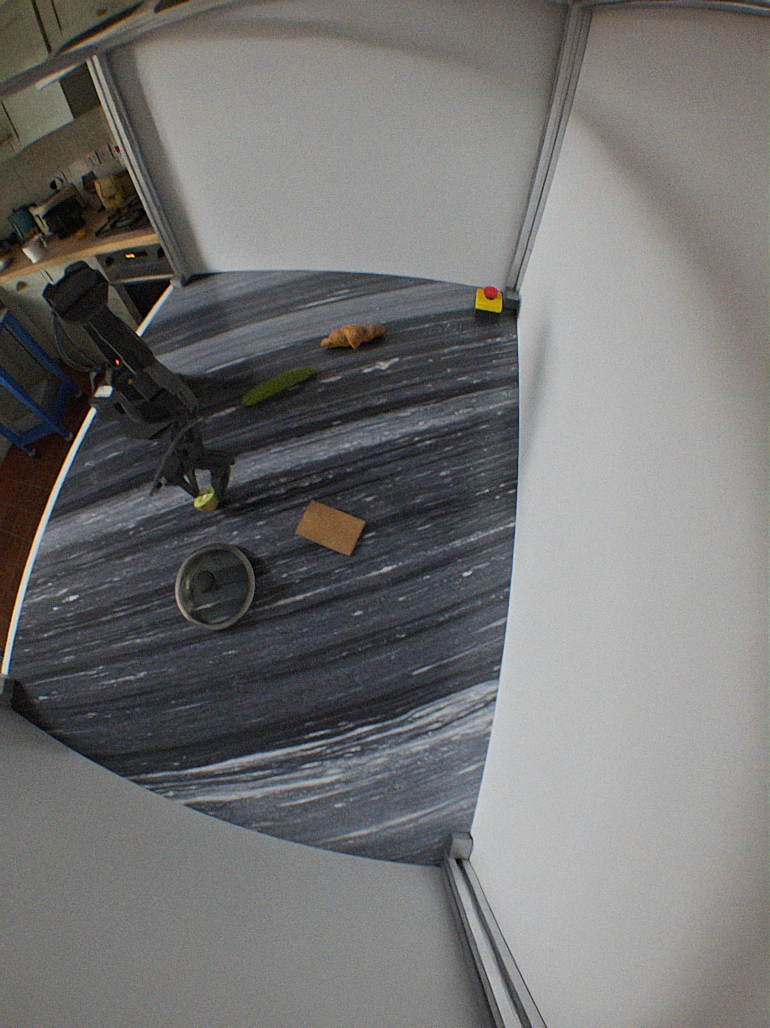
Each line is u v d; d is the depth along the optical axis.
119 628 0.678
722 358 0.196
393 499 0.765
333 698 0.638
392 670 0.654
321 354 0.903
